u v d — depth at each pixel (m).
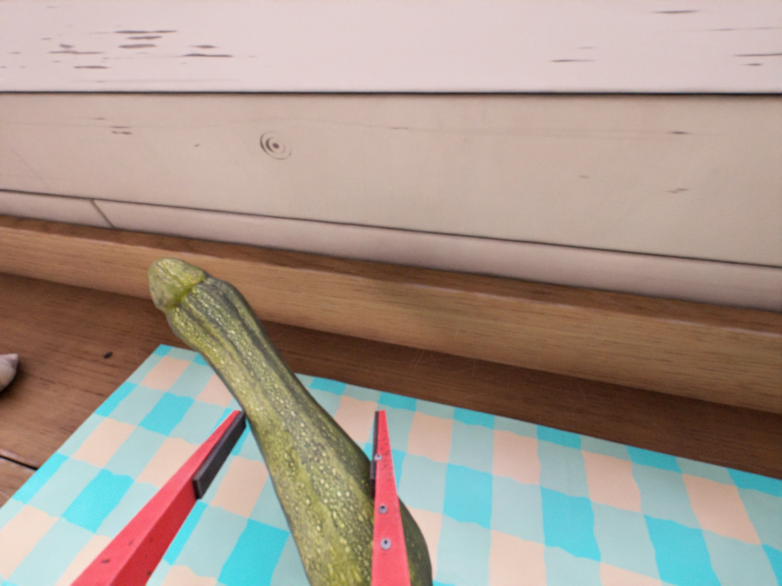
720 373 0.176
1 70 0.173
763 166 0.122
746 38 0.097
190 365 0.235
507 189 0.154
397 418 0.198
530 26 0.107
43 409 0.216
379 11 0.114
